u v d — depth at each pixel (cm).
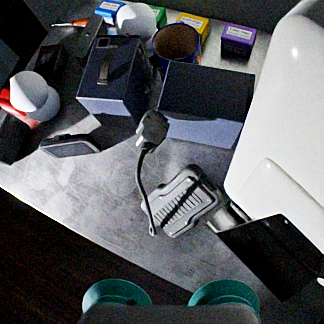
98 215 46.8
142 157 30.9
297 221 14.8
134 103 44.3
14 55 173.2
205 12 56.7
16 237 141.2
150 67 50.2
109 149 49.9
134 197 46.5
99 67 41.6
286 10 46.1
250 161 17.3
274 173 14.1
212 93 35.9
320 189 11.9
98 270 128.2
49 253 135.2
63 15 62.8
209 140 43.5
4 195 150.0
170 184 36.3
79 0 63.4
